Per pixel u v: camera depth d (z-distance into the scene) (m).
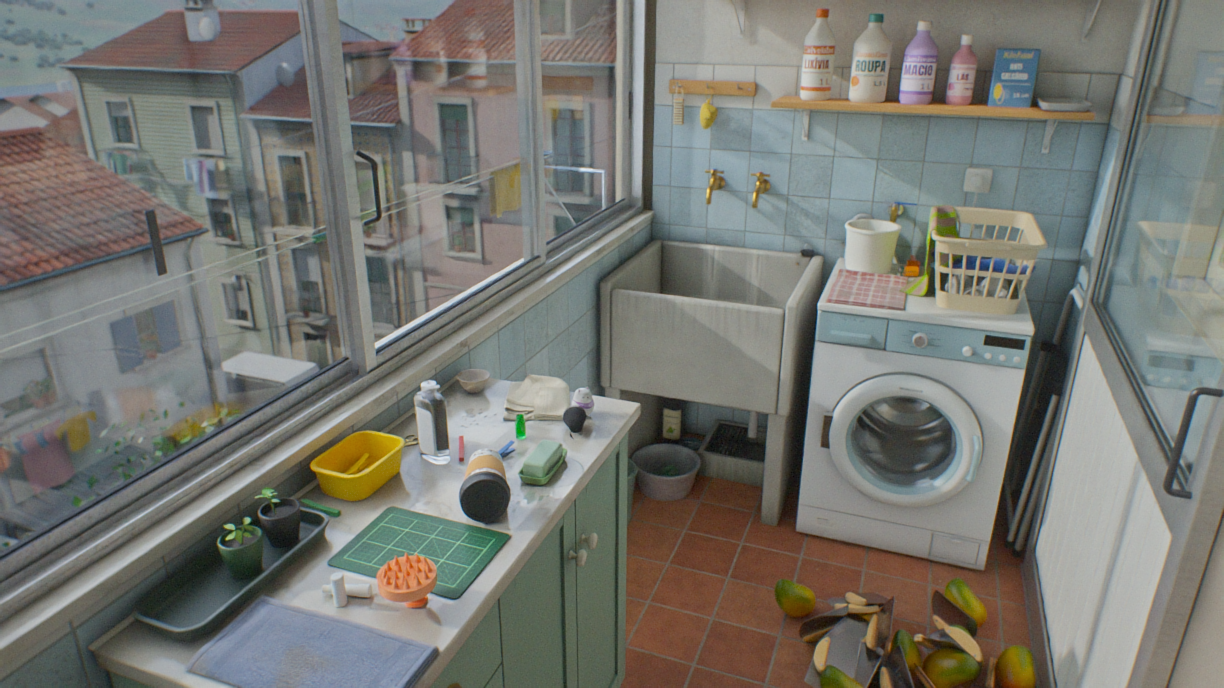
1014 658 2.183
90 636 1.135
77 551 1.169
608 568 1.898
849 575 2.636
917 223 2.894
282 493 1.460
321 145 1.563
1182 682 1.414
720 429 3.351
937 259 2.462
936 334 2.423
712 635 2.381
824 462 2.702
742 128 2.999
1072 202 2.698
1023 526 2.669
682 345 2.719
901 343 2.469
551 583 1.570
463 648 1.240
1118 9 2.483
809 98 2.759
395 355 1.806
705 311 2.648
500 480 1.396
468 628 1.189
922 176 2.835
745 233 3.131
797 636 2.378
